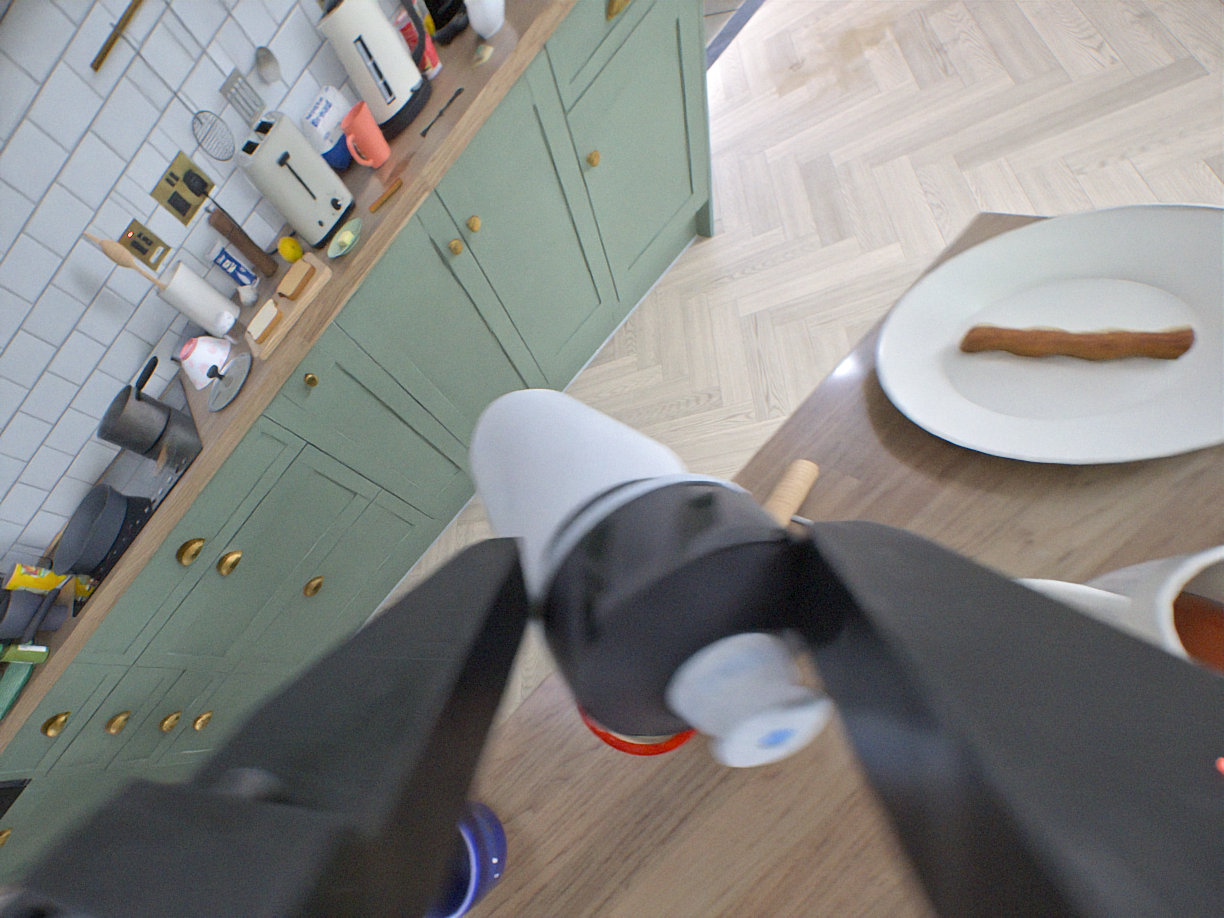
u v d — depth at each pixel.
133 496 1.114
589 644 0.084
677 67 1.120
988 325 0.287
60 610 1.081
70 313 1.110
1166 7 1.086
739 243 1.503
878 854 0.244
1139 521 0.236
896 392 0.298
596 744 0.340
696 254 1.583
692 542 0.078
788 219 1.436
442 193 0.965
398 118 1.000
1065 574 0.243
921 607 0.057
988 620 0.053
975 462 0.280
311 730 0.060
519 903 0.330
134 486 1.138
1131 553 0.233
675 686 0.085
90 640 1.100
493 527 0.160
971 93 1.265
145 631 1.176
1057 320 0.278
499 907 0.336
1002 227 0.317
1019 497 0.263
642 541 0.082
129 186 1.042
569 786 0.340
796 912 0.253
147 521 1.012
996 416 0.275
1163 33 1.071
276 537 1.252
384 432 1.255
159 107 0.998
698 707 0.081
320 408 1.101
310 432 1.115
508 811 0.358
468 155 0.950
